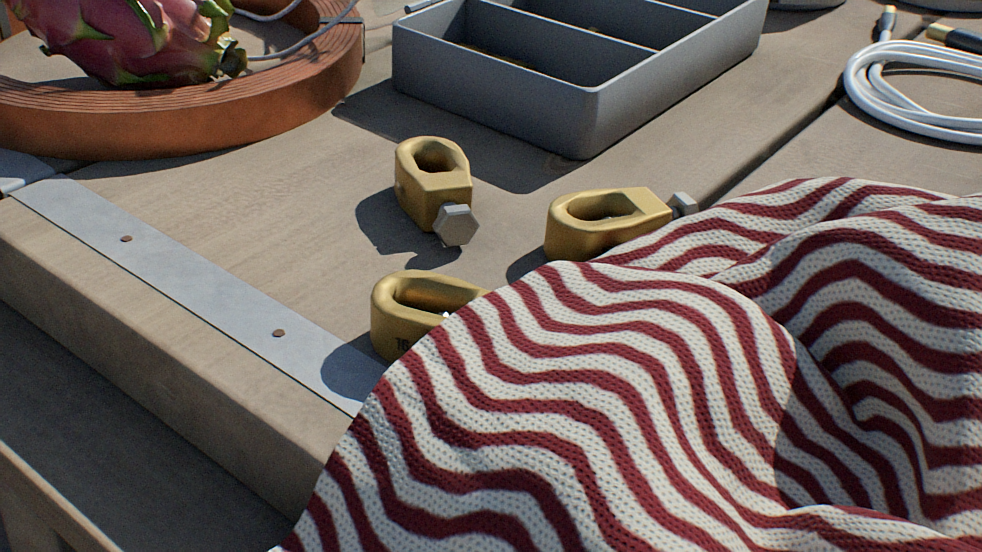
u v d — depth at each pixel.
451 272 0.385
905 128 0.499
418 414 0.295
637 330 0.302
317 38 0.525
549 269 0.347
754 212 0.373
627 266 0.336
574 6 0.585
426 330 0.322
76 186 0.432
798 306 0.324
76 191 0.428
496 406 0.288
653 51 0.488
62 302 0.379
